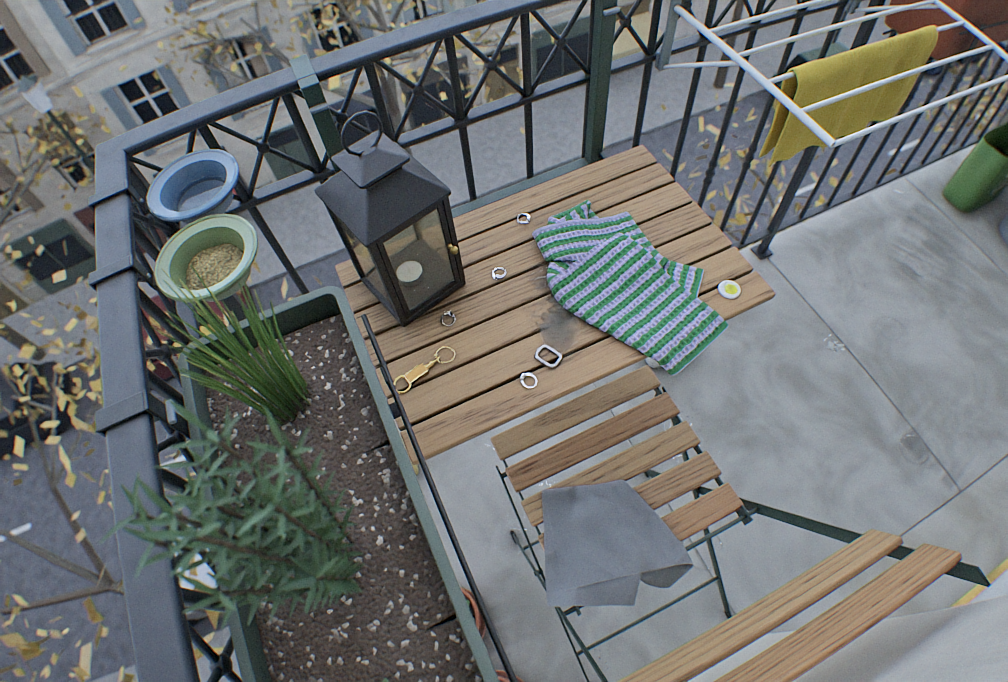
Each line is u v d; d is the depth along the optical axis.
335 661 0.405
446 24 0.692
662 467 1.385
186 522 0.256
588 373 0.727
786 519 0.814
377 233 0.621
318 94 0.657
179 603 0.367
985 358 1.450
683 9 0.778
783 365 1.497
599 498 0.913
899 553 0.591
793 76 0.702
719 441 1.406
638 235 0.832
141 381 0.458
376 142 0.606
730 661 0.997
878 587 0.529
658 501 0.911
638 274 0.780
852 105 0.805
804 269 1.650
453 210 0.940
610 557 0.860
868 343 1.507
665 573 0.863
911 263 1.631
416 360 0.757
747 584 1.229
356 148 0.610
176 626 0.356
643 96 0.949
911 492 1.291
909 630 0.562
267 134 0.714
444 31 0.688
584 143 0.984
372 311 0.804
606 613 1.227
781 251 1.690
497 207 0.887
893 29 0.958
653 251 0.813
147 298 0.571
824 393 1.445
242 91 0.658
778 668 0.490
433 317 0.790
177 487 0.477
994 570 1.171
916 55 0.759
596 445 0.968
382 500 0.465
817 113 0.778
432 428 0.705
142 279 0.547
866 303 1.573
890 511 1.275
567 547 0.883
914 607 1.159
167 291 0.543
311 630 0.417
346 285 0.833
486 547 1.321
